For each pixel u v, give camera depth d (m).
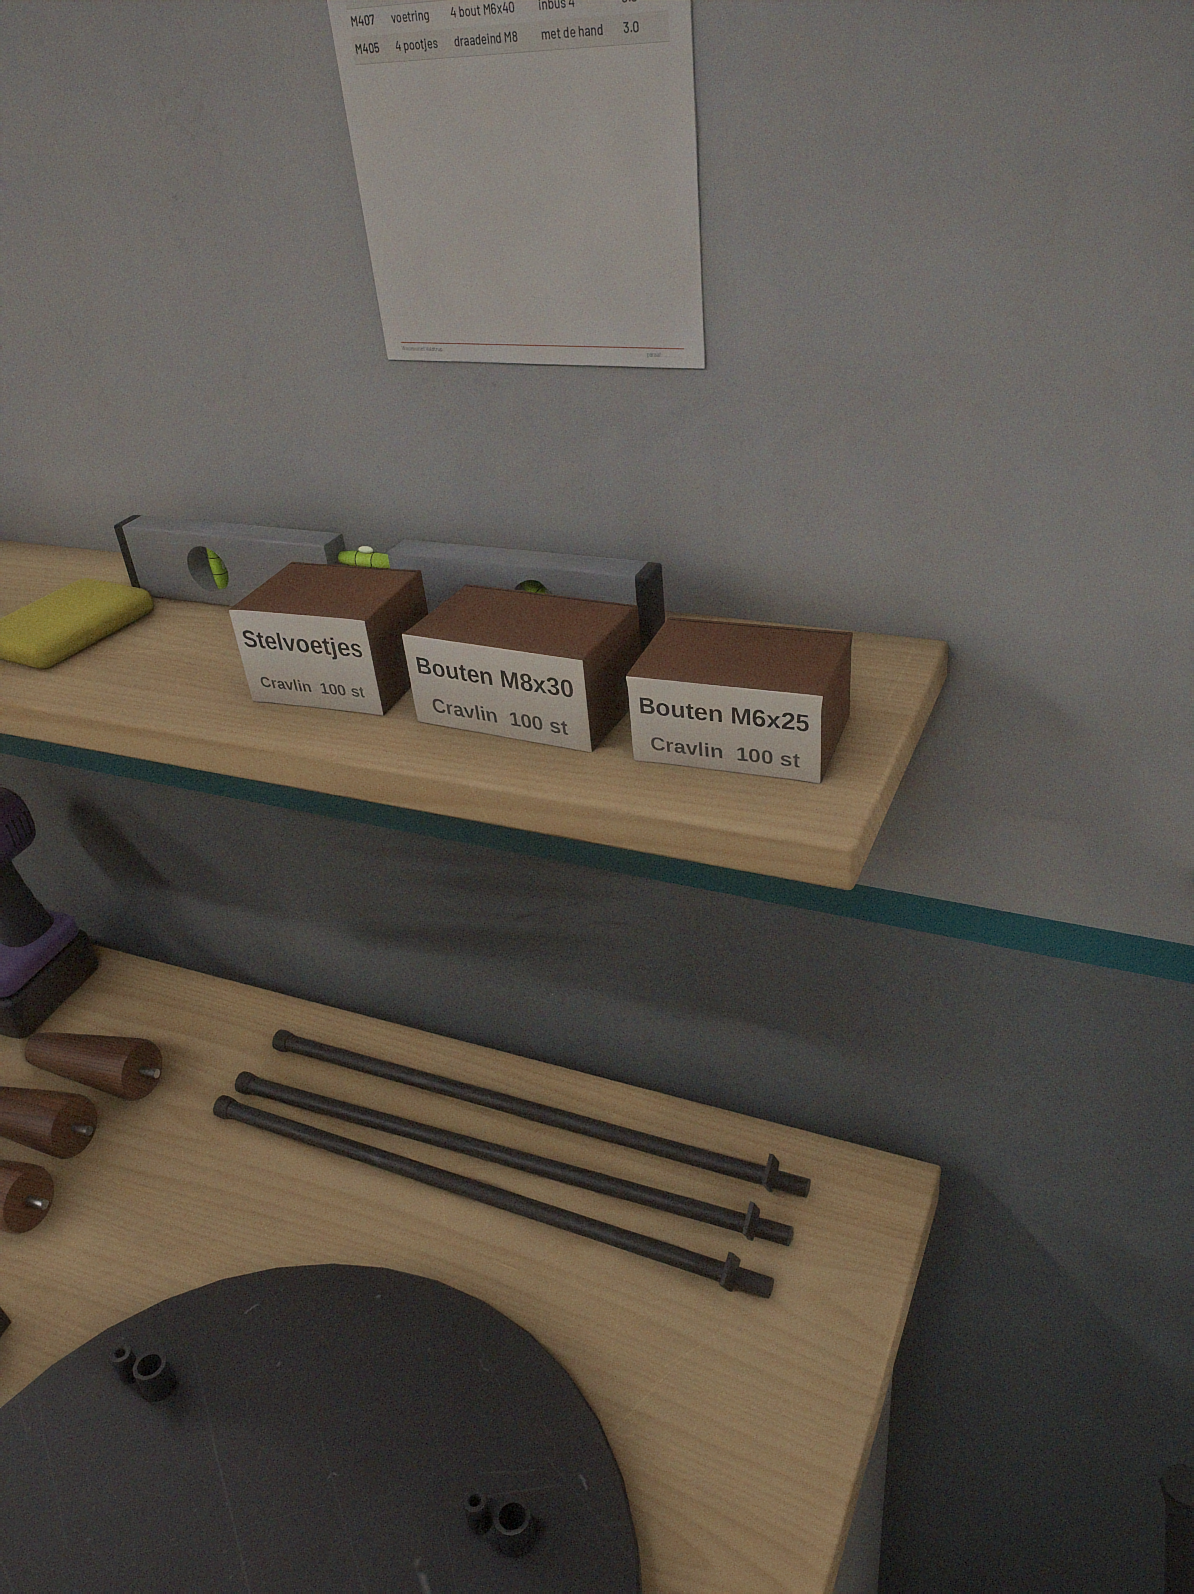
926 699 0.707
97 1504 0.767
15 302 0.902
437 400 0.805
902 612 0.754
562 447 0.787
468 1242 0.934
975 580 0.725
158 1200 0.992
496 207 0.721
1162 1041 0.840
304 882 1.117
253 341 0.838
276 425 0.867
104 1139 1.050
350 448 0.852
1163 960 0.807
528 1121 1.027
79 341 0.897
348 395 0.830
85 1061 1.077
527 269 0.733
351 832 1.057
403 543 0.811
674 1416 0.809
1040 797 0.782
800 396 0.710
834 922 0.899
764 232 0.671
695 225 0.682
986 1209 0.990
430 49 0.689
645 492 0.780
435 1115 1.041
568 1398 0.798
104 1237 0.966
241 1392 0.821
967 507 0.705
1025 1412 1.102
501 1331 0.841
